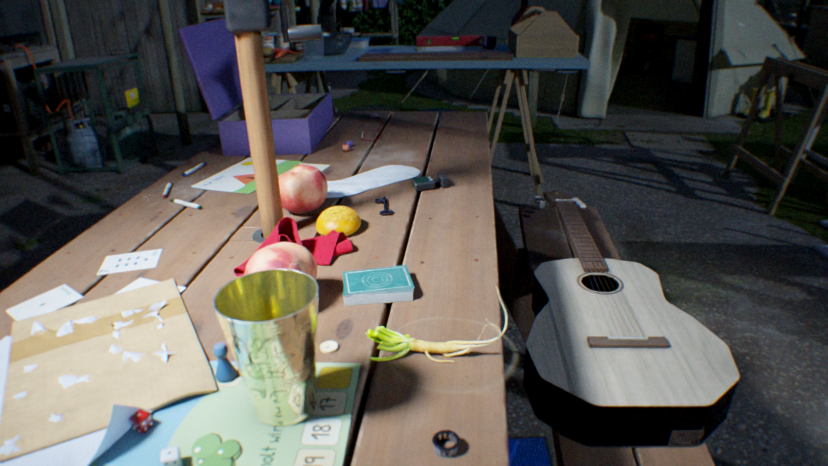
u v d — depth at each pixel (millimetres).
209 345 643
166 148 4191
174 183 1167
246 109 813
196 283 776
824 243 2460
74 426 512
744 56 4467
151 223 975
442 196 1050
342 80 6636
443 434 500
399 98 5219
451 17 5845
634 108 4960
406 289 717
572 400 865
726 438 1438
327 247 838
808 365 1688
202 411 538
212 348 637
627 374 895
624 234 2599
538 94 4894
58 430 507
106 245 898
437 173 1169
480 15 5224
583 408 853
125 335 653
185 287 778
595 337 975
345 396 555
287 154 1326
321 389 566
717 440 1434
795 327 1877
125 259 848
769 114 4750
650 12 7353
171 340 645
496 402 547
